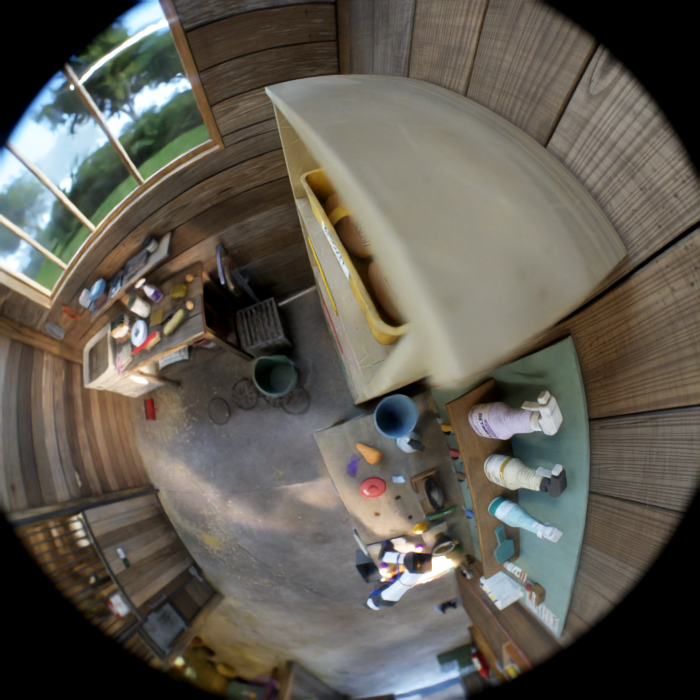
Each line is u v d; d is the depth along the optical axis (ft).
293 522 4.917
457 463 2.785
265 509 5.037
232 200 3.250
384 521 2.644
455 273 0.197
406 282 0.206
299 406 6.014
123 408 5.426
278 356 5.454
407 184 0.236
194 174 2.329
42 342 1.651
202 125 15.057
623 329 0.372
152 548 2.415
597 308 0.537
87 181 9.223
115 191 13.550
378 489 2.781
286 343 5.933
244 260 4.902
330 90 0.453
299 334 6.590
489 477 1.308
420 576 1.245
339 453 3.035
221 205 3.228
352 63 1.112
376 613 3.073
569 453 0.709
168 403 5.980
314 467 5.505
